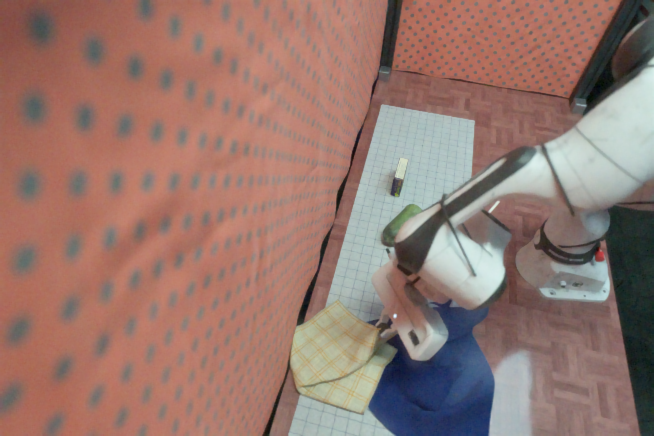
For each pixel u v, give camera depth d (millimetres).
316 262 1081
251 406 712
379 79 1628
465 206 631
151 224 286
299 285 959
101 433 268
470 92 1600
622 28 1339
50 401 216
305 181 768
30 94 173
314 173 812
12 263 176
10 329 182
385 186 1296
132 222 263
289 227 707
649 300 1953
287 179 627
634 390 1705
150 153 265
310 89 647
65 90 191
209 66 310
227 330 493
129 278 270
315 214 918
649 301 1950
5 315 178
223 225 405
